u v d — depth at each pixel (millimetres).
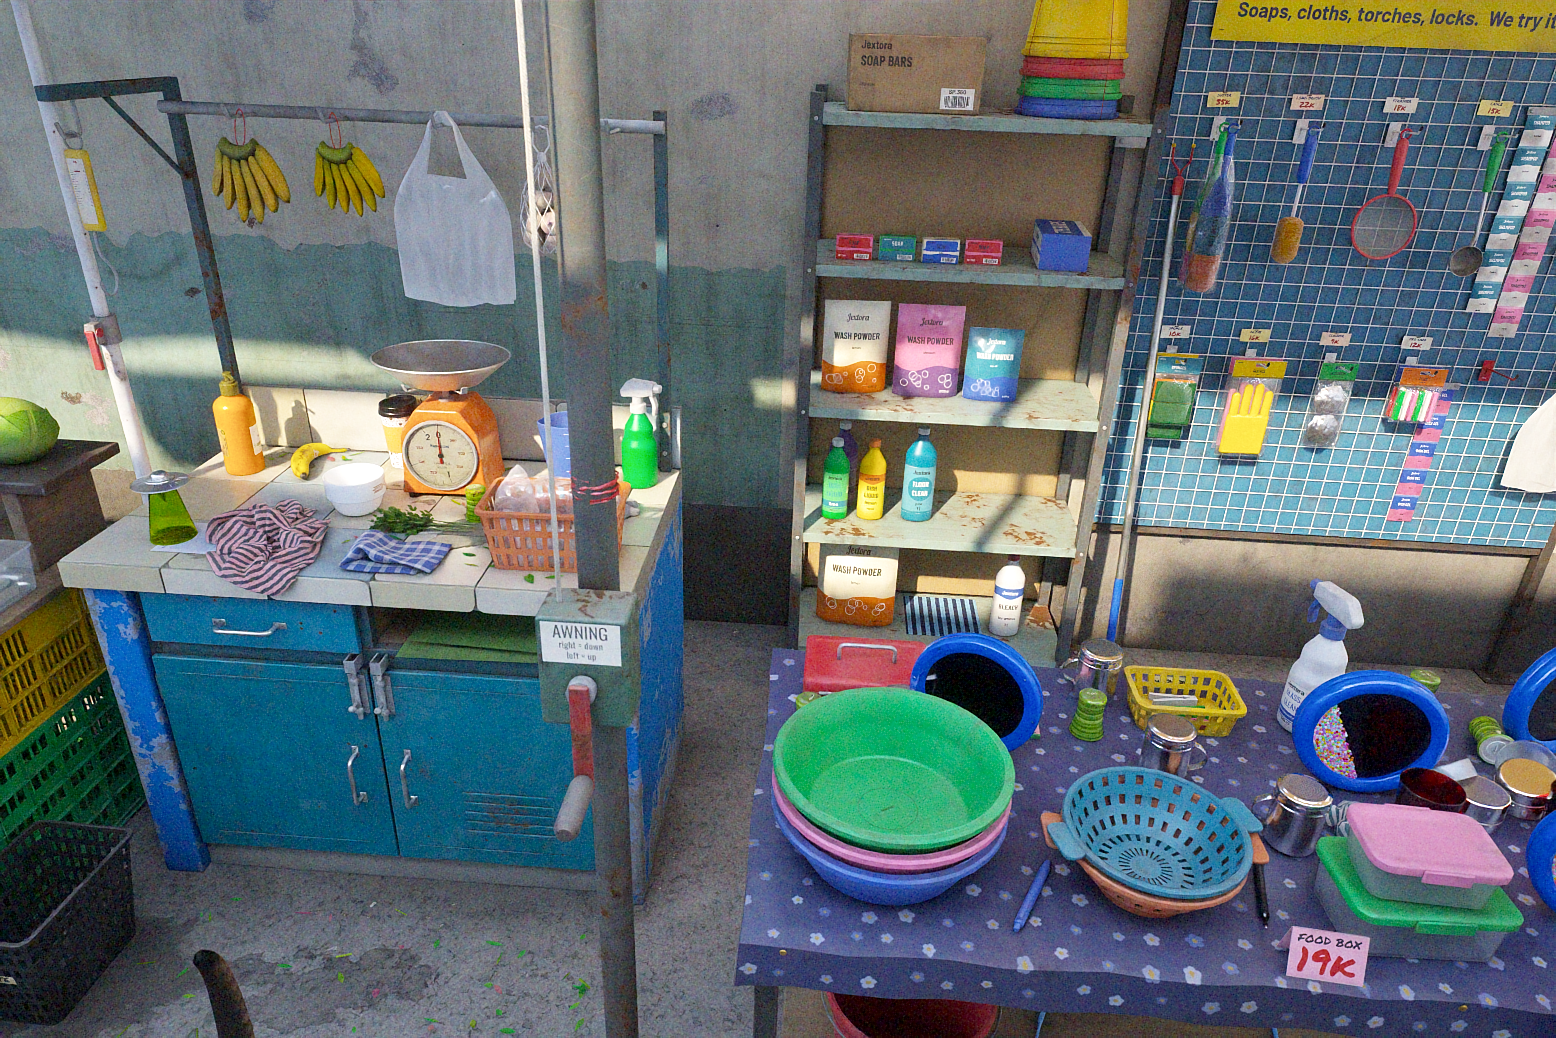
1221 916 1297
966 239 2497
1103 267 2528
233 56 2685
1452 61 2457
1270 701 1721
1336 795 1512
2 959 1851
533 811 2171
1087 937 1260
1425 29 2423
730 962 2133
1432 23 2417
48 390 3140
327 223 2858
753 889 1312
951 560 3158
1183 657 3233
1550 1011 1189
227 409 2245
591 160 947
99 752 2646
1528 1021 1195
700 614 3328
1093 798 1384
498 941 2163
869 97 2341
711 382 2981
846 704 1441
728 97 2644
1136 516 3019
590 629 1079
